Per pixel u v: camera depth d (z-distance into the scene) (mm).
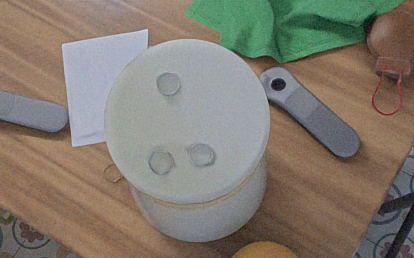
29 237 1633
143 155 522
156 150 522
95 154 686
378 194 653
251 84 524
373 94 686
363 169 664
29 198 673
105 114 529
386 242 1578
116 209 663
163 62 529
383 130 678
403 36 687
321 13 701
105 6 751
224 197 527
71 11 752
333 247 637
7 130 702
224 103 523
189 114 523
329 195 656
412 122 679
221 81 525
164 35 733
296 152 674
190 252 643
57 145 692
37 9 755
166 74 527
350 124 682
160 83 527
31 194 674
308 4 713
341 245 637
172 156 521
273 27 702
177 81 526
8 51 737
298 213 651
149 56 530
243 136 520
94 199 668
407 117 681
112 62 724
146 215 605
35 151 691
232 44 705
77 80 718
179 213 542
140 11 746
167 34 733
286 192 659
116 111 527
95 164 682
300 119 670
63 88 716
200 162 519
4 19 753
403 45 684
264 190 629
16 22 750
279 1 729
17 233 1638
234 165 518
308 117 670
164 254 644
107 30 740
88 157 685
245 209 590
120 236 653
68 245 653
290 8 731
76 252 650
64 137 695
